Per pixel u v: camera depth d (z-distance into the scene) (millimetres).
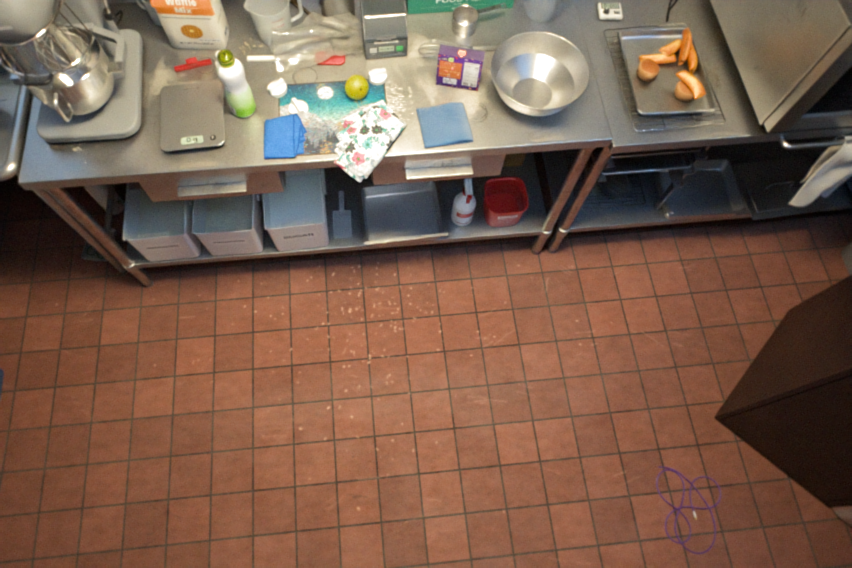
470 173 1826
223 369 2392
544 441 2298
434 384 2379
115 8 1940
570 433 2311
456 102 1798
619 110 1857
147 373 2381
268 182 1821
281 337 2447
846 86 1810
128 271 2355
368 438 2294
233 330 2456
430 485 2230
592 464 2267
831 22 1502
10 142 1735
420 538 2158
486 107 1805
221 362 2403
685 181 2505
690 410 2352
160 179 1730
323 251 2379
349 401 2348
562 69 1814
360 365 2405
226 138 1749
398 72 1853
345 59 1871
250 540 2148
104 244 2135
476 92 1827
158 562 2117
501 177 2345
